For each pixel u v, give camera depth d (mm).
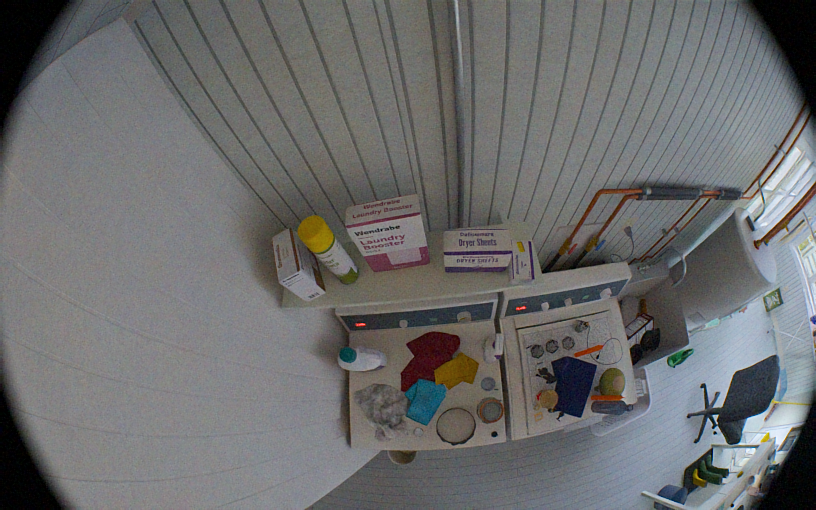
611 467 1179
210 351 421
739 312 1156
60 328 102
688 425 1058
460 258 604
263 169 558
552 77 371
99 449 95
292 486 524
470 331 1120
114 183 215
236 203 565
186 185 393
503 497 1298
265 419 534
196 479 252
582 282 955
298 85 383
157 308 306
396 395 1033
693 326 944
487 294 1010
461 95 413
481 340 1092
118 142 208
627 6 185
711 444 797
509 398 951
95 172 172
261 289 648
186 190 394
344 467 881
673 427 1126
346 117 465
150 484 151
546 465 1359
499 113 463
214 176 480
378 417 966
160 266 325
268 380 597
